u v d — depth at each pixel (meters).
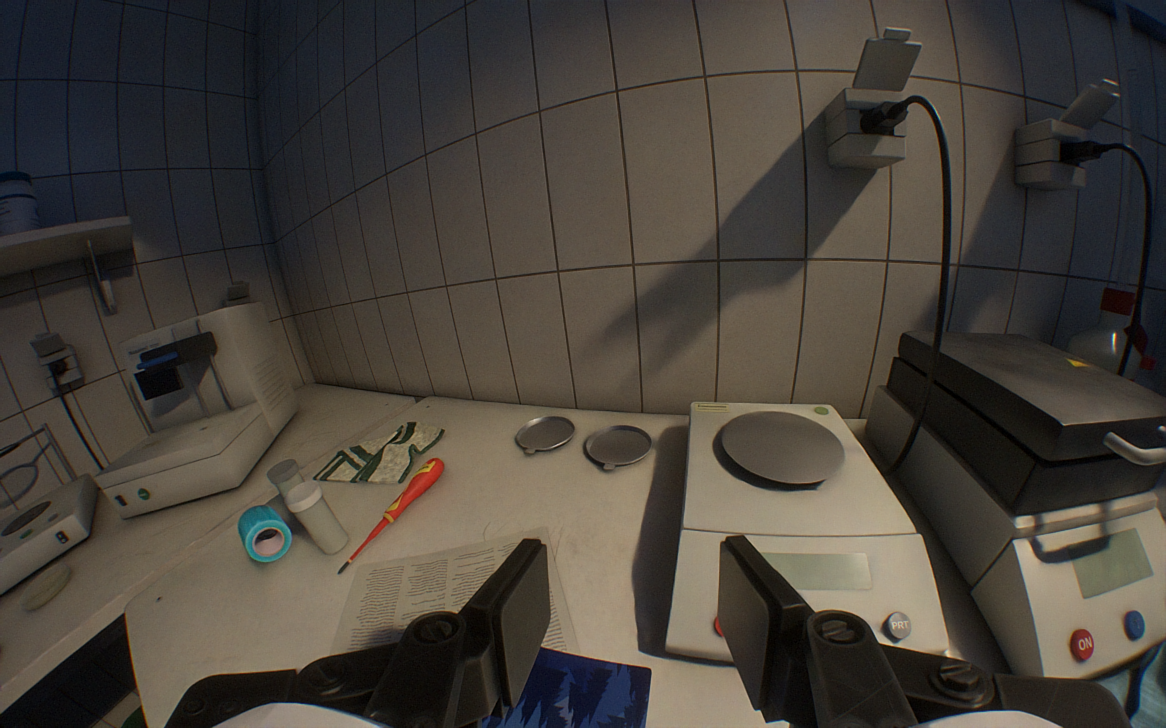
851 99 0.220
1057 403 0.097
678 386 0.469
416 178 0.477
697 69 0.302
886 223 0.296
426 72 0.396
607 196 0.400
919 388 0.237
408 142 0.455
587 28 0.315
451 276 0.527
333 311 0.692
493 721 0.126
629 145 0.366
